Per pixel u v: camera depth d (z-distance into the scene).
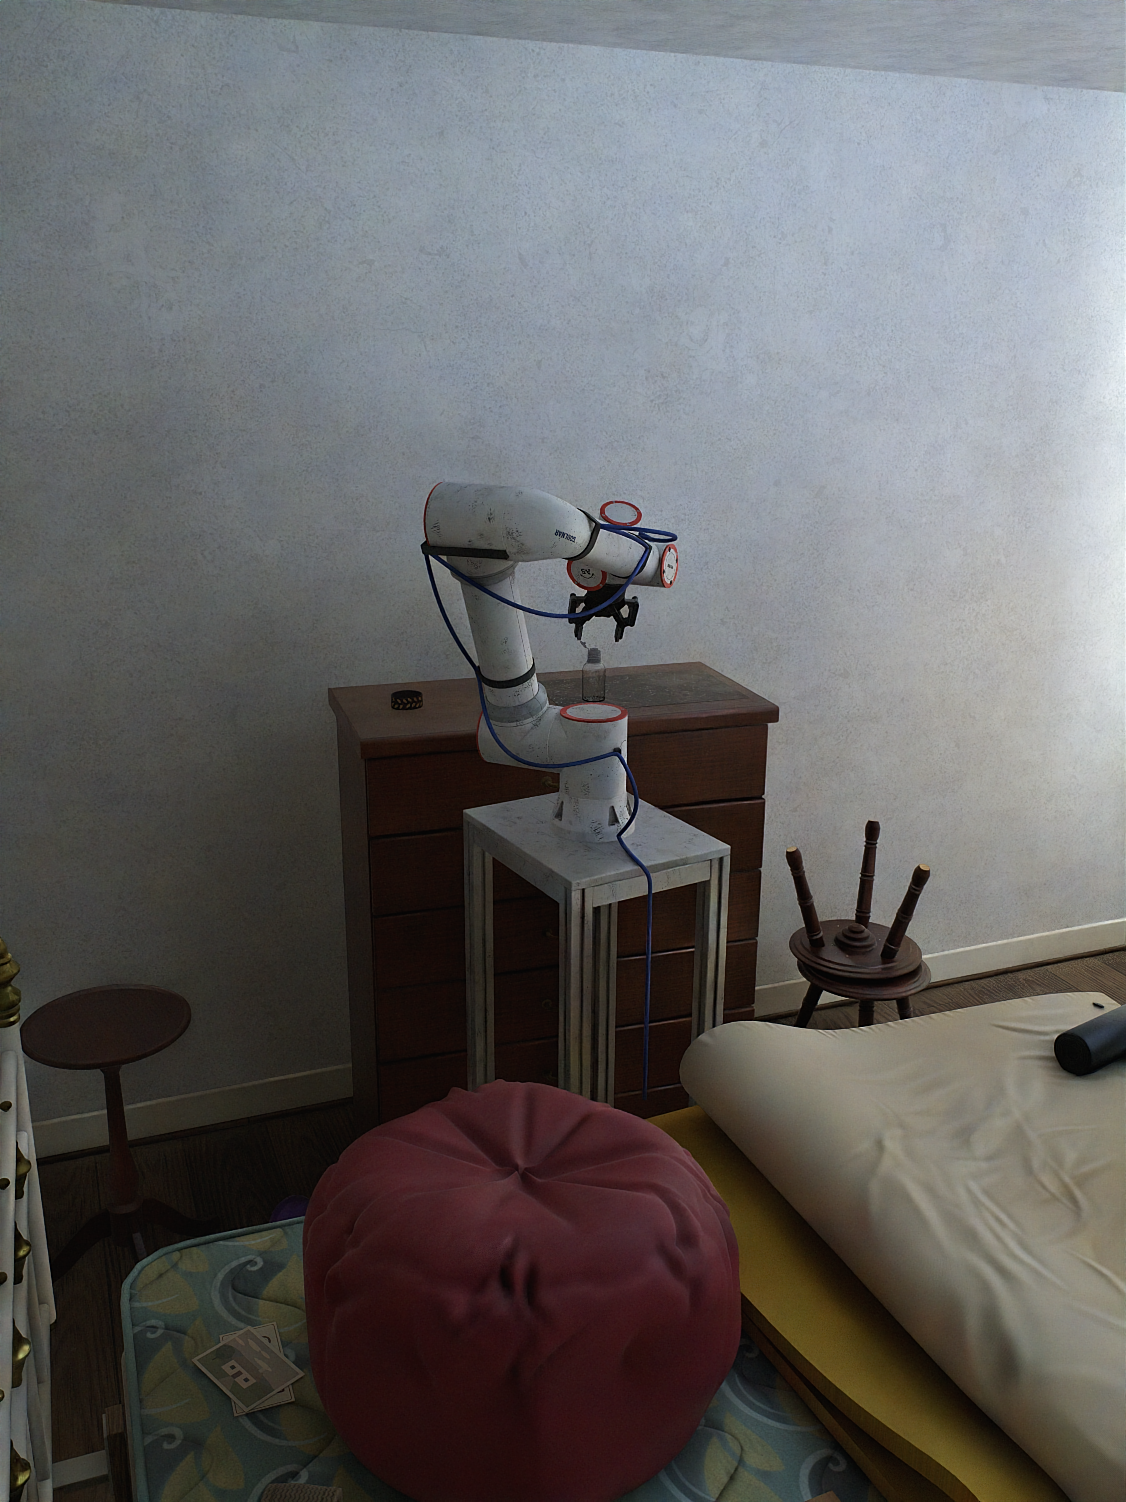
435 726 2.612
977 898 3.897
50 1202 2.913
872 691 3.559
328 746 3.047
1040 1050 2.259
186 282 2.673
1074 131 3.320
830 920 3.527
